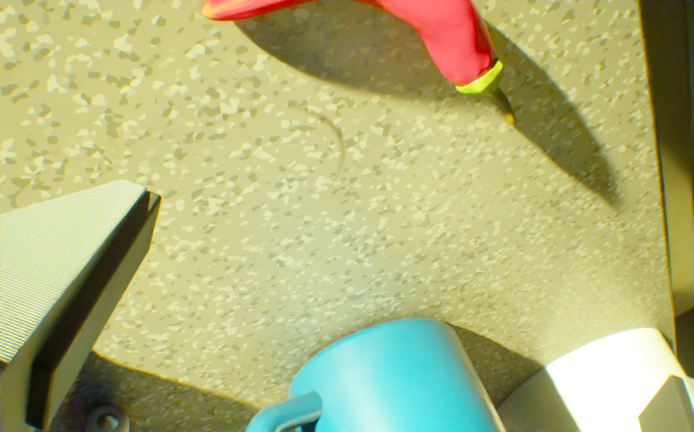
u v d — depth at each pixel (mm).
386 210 243
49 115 171
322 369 292
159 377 277
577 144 251
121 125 181
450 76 188
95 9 154
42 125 172
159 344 260
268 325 274
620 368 387
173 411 301
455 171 240
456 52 178
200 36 169
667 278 368
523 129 235
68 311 71
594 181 273
